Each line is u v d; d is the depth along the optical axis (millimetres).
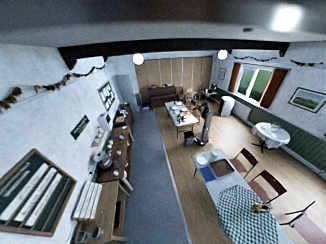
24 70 990
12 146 809
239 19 155
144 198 2222
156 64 4961
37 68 1133
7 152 770
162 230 1763
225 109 4588
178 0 95
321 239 1225
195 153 3190
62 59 1554
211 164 2071
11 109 835
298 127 2609
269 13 126
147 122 4728
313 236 1260
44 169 1018
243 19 154
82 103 1933
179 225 1811
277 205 1920
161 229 1775
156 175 2667
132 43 1712
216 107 5605
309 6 106
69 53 1553
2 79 804
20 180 810
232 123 4344
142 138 3870
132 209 2051
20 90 910
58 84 1377
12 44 903
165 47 1875
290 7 106
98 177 1918
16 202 746
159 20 153
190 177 2576
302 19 142
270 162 2727
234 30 1202
